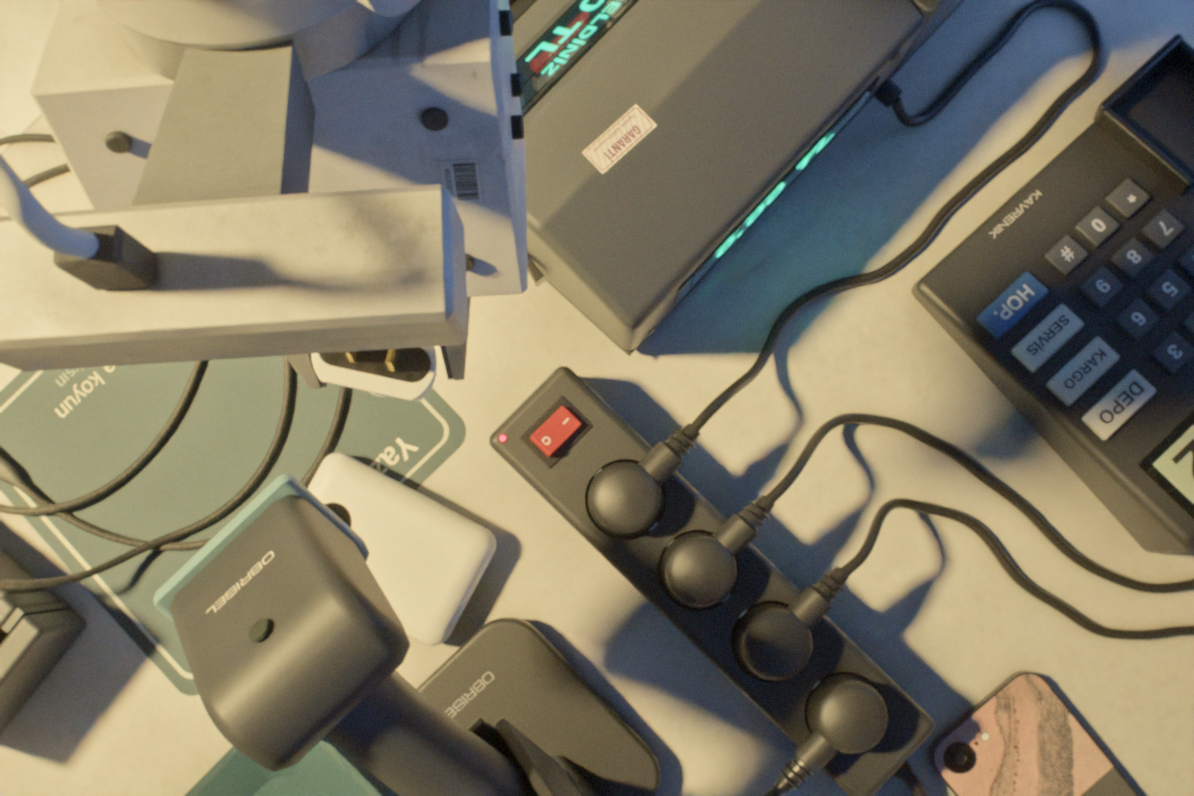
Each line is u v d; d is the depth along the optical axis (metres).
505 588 0.641
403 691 0.442
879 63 0.581
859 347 0.656
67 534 0.642
